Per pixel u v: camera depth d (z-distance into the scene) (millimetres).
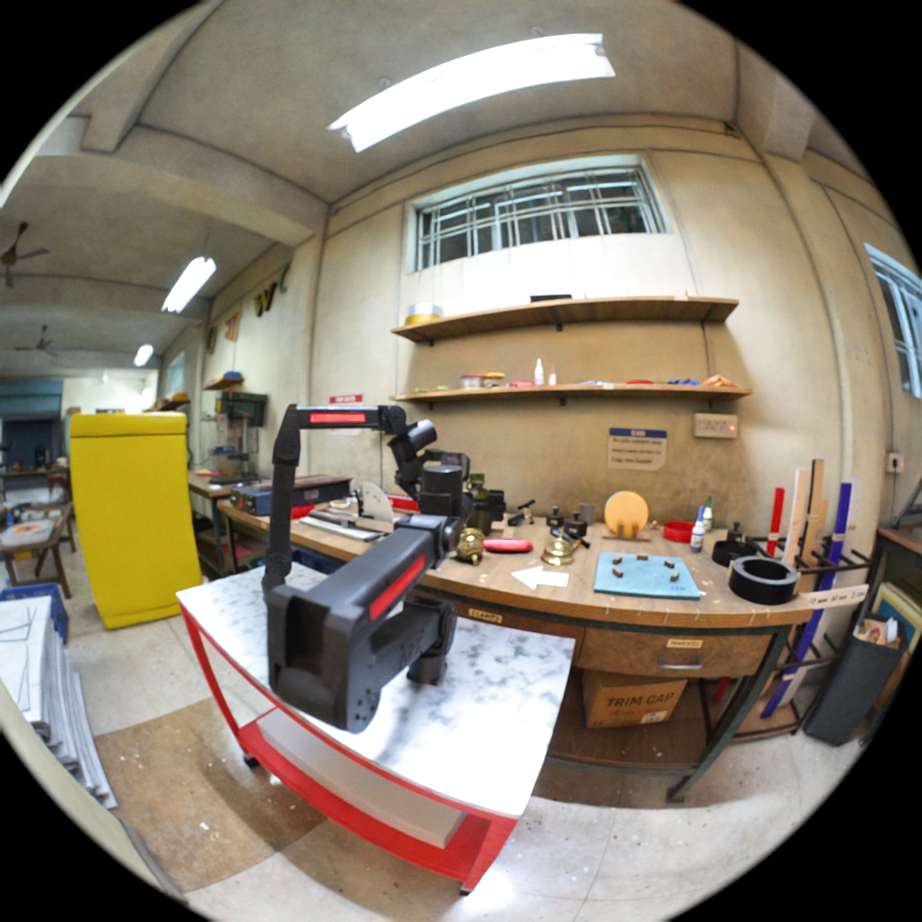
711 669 419
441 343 1492
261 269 2449
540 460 1286
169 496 1465
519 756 262
